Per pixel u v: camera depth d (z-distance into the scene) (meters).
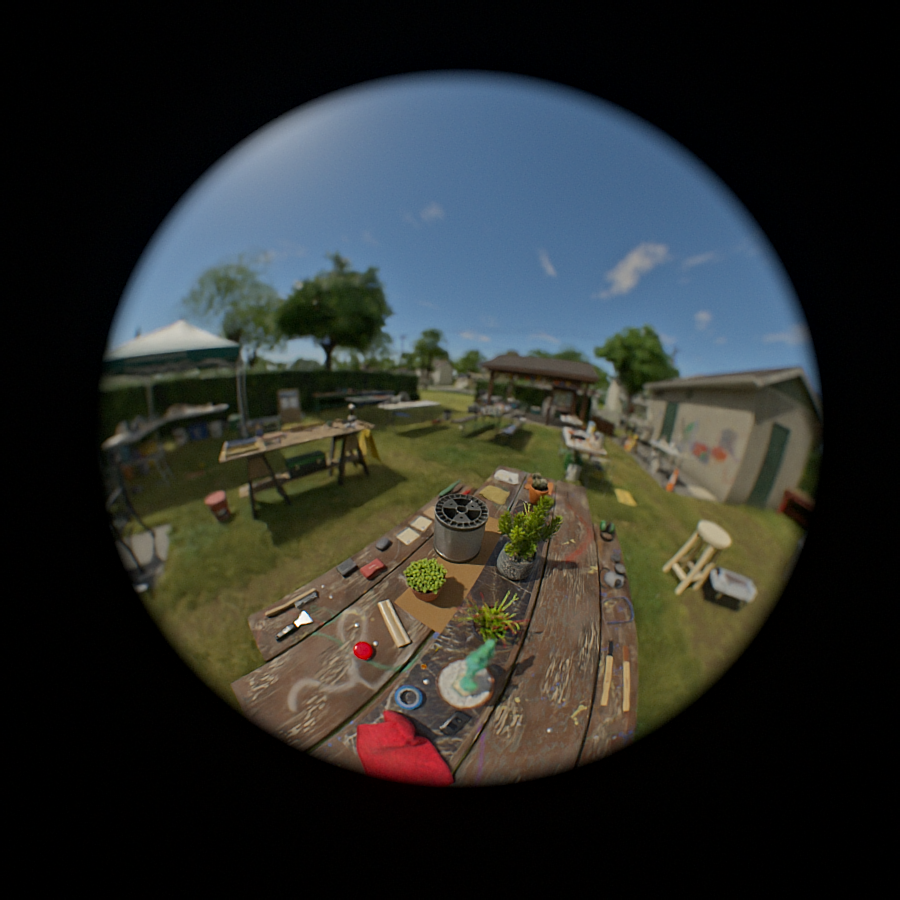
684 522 1.314
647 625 0.456
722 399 1.730
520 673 0.212
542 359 8.453
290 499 1.538
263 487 1.265
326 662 0.160
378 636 0.280
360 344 7.227
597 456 4.025
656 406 5.100
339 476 2.070
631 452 4.610
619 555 0.786
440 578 0.450
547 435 5.581
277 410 4.769
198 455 1.447
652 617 0.485
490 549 0.663
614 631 0.362
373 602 0.381
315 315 4.766
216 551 0.550
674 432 3.745
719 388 1.815
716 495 1.577
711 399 2.120
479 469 2.985
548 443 4.796
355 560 0.766
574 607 0.372
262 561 0.754
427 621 0.354
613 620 0.417
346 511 1.635
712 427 2.060
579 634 0.276
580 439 2.722
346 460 2.242
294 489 1.713
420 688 0.162
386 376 9.046
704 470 2.151
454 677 0.170
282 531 1.109
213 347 1.227
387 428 4.793
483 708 0.117
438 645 0.284
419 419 6.352
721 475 1.566
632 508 1.820
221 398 2.895
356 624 0.294
